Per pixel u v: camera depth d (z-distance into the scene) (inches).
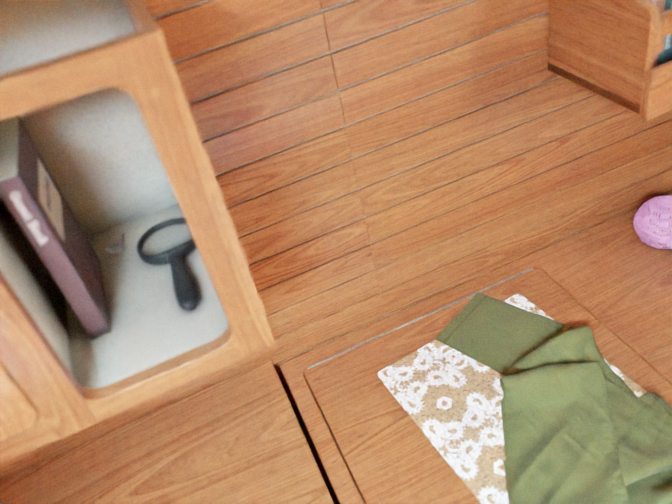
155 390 26.35
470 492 35.74
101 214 34.86
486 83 39.98
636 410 36.79
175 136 21.04
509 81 40.54
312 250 41.84
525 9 38.27
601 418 36.94
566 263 47.88
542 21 39.13
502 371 41.23
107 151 33.19
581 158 46.30
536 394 38.52
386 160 40.26
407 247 44.72
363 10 34.66
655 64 36.36
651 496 32.75
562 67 39.42
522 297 45.93
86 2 29.37
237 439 40.65
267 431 40.64
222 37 32.70
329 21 34.29
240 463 39.24
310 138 37.51
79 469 41.46
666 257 46.36
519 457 36.41
